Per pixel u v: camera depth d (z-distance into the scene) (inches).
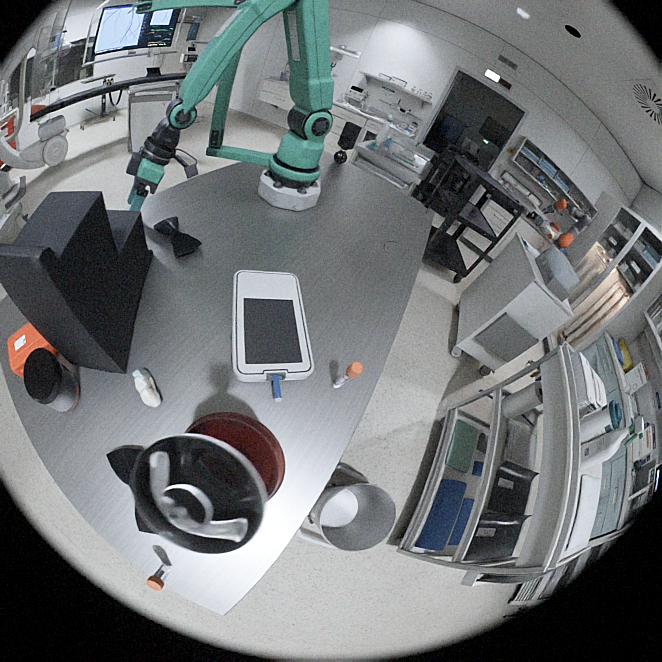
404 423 47.15
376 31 89.82
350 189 32.23
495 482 23.00
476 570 8.49
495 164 106.67
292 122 19.50
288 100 123.84
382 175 57.14
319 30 11.58
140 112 67.60
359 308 18.38
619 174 60.15
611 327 50.41
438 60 87.86
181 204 19.28
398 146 56.87
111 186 62.95
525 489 21.73
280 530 6.87
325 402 12.68
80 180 58.21
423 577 18.32
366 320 17.82
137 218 10.86
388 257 24.25
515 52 62.76
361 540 20.17
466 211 79.52
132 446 6.99
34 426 3.59
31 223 3.87
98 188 59.76
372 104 119.82
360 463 38.44
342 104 108.74
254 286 15.17
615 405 11.49
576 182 83.17
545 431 19.78
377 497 26.28
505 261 59.28
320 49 13.09
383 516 23.56
